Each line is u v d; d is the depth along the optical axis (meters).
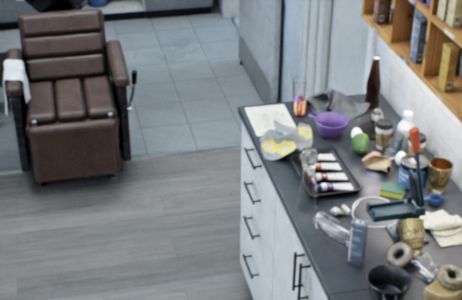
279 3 4.872
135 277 3.925
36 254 4.073
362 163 3.051
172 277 3.926
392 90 3.406
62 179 4.442
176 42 6.296
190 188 4.578
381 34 3.124
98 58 4.702
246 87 5.646
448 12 2.605
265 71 5.283
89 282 3.893
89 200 4.476
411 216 2.590
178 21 6.653
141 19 6.689
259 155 3.135
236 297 3.805
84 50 4.683
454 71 2.669
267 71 5.232
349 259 2.534
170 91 5.591
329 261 2.559
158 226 4.274
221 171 4.729
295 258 2.706
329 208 2.803
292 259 2.878
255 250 3.478
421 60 2.887
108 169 4.469
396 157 3.014
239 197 4.504
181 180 4.648
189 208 4.414
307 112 3.389
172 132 5.113
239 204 4.447
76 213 4.372
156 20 6.670
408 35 3.048
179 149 4.941
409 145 3.018
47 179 4.418
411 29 3.038
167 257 4.055
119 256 4.061
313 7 4.411
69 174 4.432
